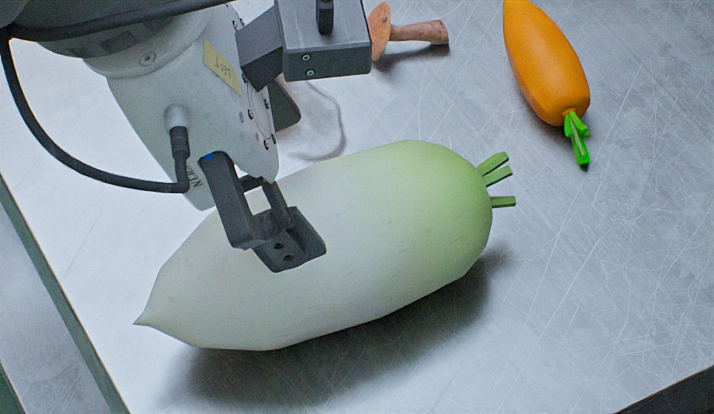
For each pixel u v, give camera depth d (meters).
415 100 1.092
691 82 1.105
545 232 1.020
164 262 1.003
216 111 0.785
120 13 0.707
